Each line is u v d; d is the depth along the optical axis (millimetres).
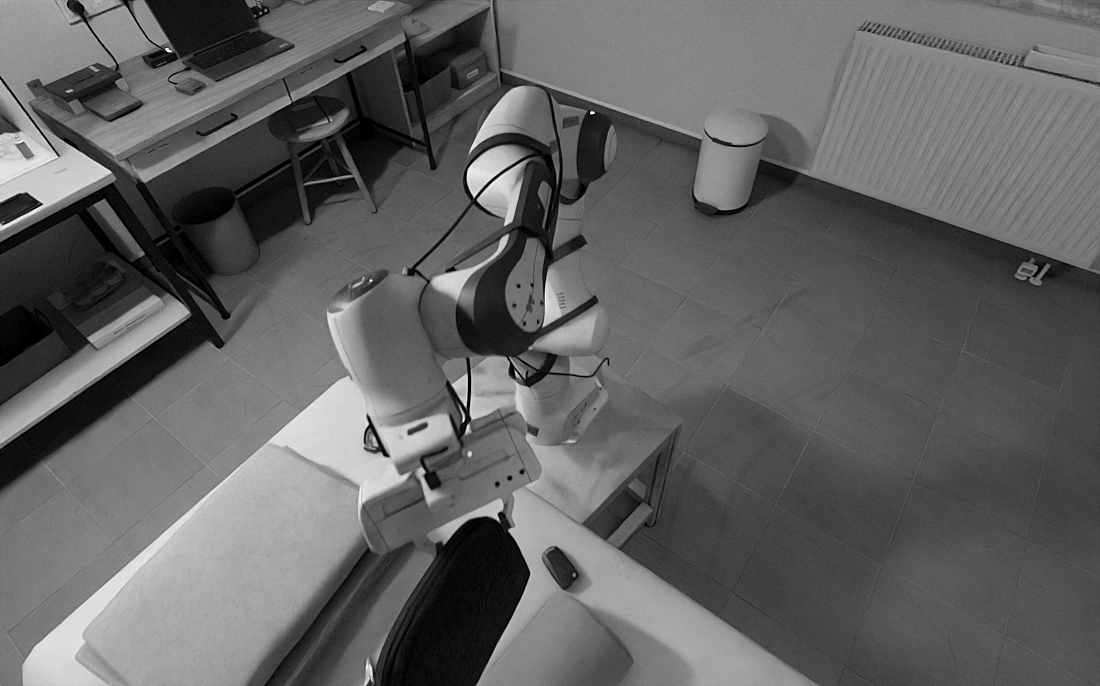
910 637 1544
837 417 1966
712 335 2204
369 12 2333
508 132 764
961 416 1955
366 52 2330
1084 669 1486
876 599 1605
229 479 1034
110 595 993
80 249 2293
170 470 1919
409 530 656
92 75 1931
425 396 611
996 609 1580
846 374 2074
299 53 2126
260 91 2053
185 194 2528
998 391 2011
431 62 3121
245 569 923
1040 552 1670
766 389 2046
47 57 1967
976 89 2003
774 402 2012
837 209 2640
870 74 2166
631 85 2955
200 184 2562
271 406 2065
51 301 2111
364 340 583
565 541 1027
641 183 2804
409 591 982
